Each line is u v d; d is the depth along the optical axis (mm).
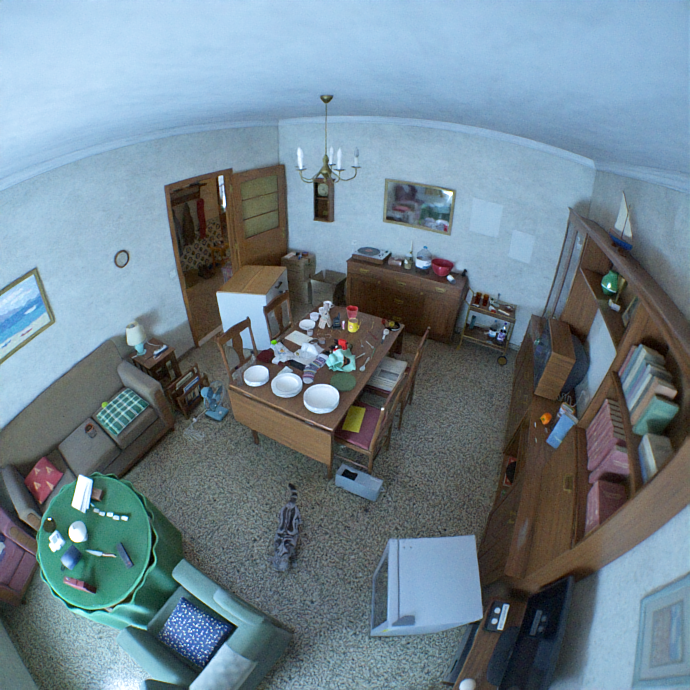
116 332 2834
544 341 2419
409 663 1384
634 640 449
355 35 510
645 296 938
